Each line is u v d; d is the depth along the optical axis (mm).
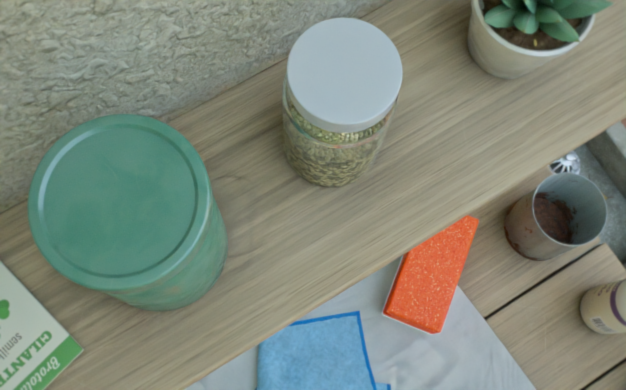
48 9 331
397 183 482
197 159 347
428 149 490
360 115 366
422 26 515
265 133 488
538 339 846
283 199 476
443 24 516
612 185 1752
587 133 497
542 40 452
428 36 513
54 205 340
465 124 496
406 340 837
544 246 800
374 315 845
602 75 510
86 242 335
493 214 885
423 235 473
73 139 347
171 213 341
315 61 373
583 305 843
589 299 830
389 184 482
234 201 475
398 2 519
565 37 434
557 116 500
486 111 499
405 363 830
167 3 382
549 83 507
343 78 371
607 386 834
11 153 432
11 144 422
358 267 466
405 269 814
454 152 490
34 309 447
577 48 515
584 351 844
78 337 447
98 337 448
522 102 502
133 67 422
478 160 489
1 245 461
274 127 490
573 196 838
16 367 437
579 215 845
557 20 422
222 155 483
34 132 425
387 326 841
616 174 1723
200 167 346
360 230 473
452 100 500
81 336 447
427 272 814
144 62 424
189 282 390
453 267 817
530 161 490
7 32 329
